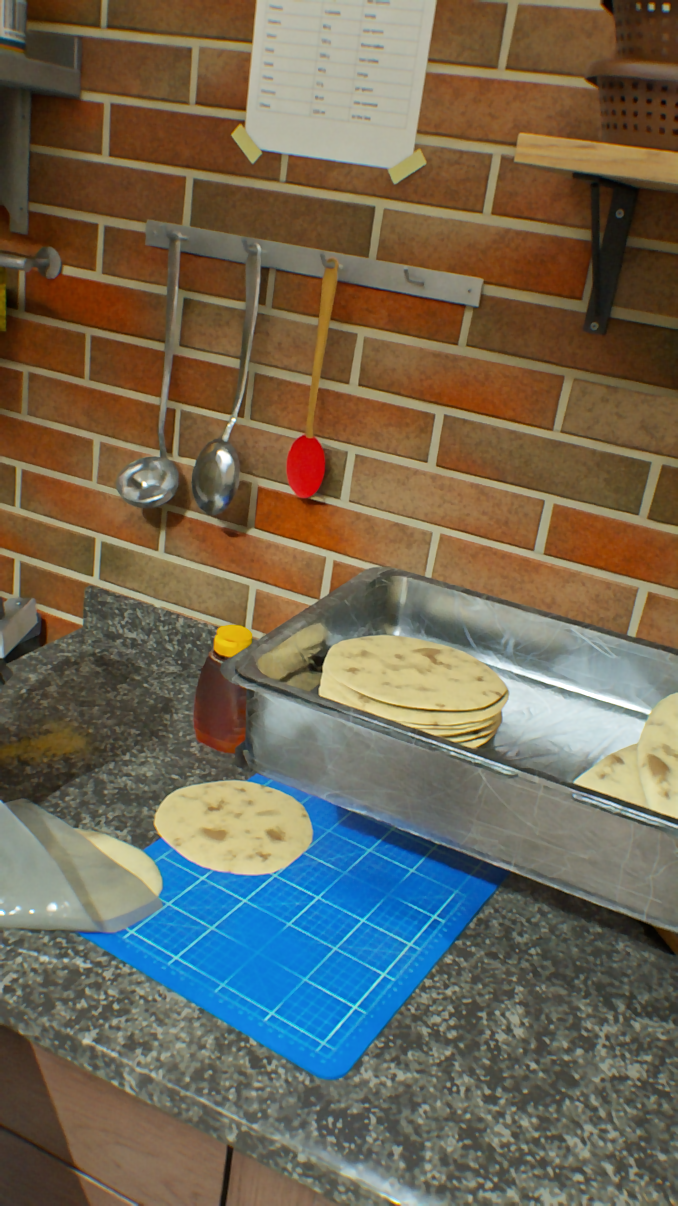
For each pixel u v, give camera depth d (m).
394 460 1.251
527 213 1.102
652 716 0.872
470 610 1.062
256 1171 0.780
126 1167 0.845
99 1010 0.832
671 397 1.098
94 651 1.417
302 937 0.940
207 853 1.029
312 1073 0.802
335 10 1.123
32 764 1.143
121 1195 0.862
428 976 0.921
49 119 1.310
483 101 1.088
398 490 1.257
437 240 1.150
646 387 1.105
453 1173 0.739
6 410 1.480
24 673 1.332
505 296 1.140
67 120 1.300
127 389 1.383
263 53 1.169
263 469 1.327
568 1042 0.871
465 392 1.187
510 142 1.088
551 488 1.177
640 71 0.848
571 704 1.004
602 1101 0.818
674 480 1.118
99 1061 0.802
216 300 1.289
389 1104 0.786
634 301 1.082
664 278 1.064
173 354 1.334
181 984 0.866
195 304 1.300
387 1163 0.739
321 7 1.128
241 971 0.890
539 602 1.222
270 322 1.264
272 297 1.257
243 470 1.340
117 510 1.444
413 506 1.254
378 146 1.146
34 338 1.418
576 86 1.048
